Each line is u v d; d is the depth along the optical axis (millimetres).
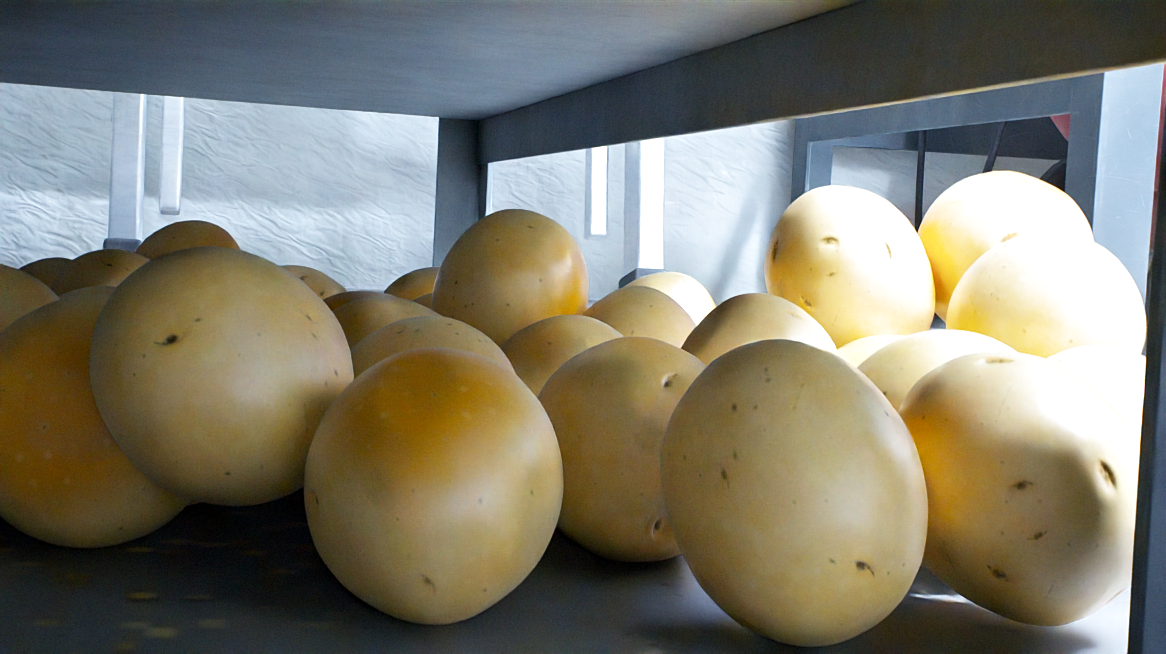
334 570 304
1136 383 391
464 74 783
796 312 406
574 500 353
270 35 662
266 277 320
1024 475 309
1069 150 1127
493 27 584
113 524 348
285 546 370
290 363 314
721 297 1687
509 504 294
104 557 349
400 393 300
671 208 1671
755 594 294
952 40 408
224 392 307
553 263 476
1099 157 1092
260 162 1589
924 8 425
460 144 1142
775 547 288
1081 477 309
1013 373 319
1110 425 316
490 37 616
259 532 384
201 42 711
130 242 1231
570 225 1652
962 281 450
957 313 446
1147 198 1100
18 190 1549
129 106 1244
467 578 294
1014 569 314
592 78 762
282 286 321
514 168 1637
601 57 665
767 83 543
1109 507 310
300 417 315
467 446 292
